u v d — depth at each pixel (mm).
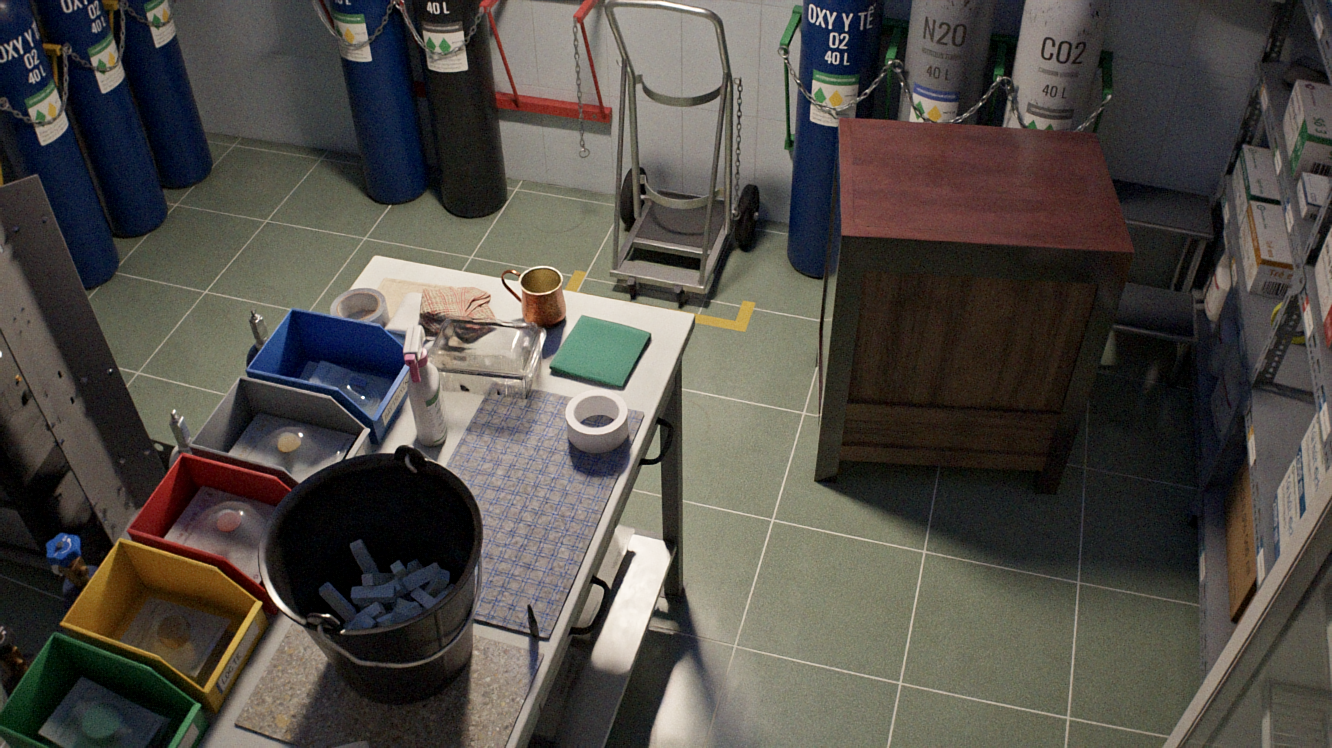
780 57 3553
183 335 3587
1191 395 3337
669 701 2643
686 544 2978
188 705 1587
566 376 2152
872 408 2917
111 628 1719
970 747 2535
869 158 2782
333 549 1686
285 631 1743
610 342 2200
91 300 3721
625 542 2650
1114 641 2727
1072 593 2837
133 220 3911
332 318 2093
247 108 4323
